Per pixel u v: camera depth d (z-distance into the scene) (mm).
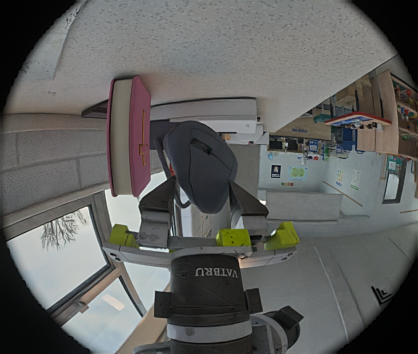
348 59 84
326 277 1629
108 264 564
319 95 209
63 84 121
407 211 1844
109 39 77
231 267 91
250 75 181
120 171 184
